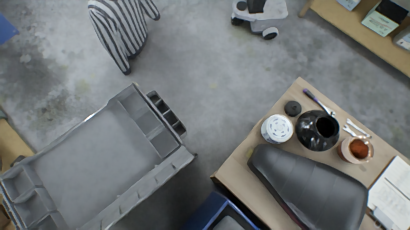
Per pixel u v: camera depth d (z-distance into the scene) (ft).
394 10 6.341
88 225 2.635
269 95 6.767
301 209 3.023
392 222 3.235
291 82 6.899
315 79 6.938
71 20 7.451
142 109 3.052
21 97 6.655
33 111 6.536
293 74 6.978
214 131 6.429
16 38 7.229
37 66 6.953
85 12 7.549
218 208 3.017
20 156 5.472
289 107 3.653
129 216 5.764
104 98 6.677
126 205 2.580
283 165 3.161
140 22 6.307
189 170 6.110
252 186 3.377
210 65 7.033
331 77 6.964
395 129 6.510
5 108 6.552
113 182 2.954
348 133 3.629
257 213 3.270
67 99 6.654
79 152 3.060
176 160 2.807
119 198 2.724
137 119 3.191
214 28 7.427
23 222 2.634
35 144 6.263
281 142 3.333
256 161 3.173
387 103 6.738
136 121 3.183
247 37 7.343
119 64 6.336
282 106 3.748
